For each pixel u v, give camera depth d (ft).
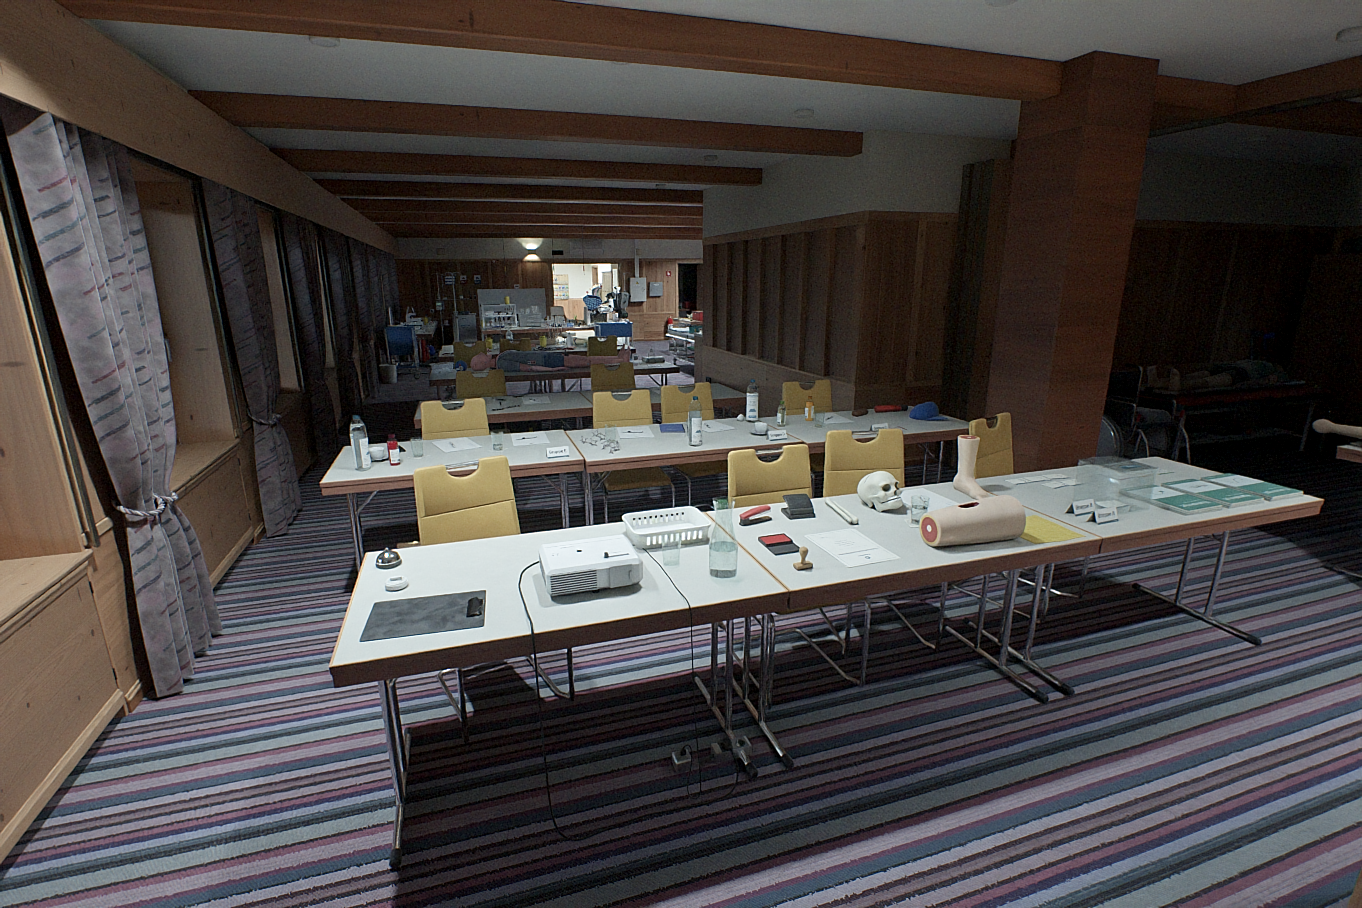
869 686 9.040
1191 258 21.071
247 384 13.722
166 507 9.122
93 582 8.052
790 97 13.601
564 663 9.651
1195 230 20.824
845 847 6.476
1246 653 9.688
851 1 8.834
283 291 18.264
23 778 6.512
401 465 11.239
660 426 13.843
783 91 13.156
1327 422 12.216
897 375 18.681
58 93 7.101
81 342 7.604
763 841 6.558
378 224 42.065
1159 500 8.930
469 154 19.475
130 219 8.769
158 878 6.156
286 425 17.393
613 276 60.455
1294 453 20.522
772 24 9.638
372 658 5.496
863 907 5.845
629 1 8.791
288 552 13.669
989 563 7.399
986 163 16.749
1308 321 22.738
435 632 5.889
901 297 18.080
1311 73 11.503
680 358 41.358
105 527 8.385
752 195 23.419
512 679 9.272
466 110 13.991
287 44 10.190
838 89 13.031
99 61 8.034
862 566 7.171
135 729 8.242
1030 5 8.957
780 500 9.511
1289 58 11.067
